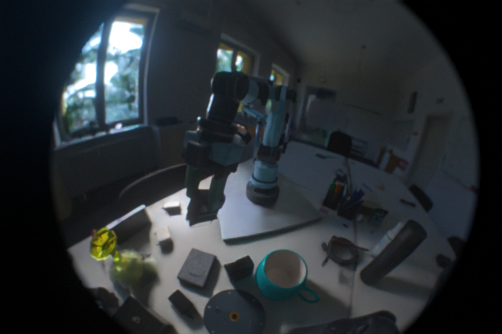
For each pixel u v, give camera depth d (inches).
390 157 117.01
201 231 16.14
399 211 24.73
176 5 37.27
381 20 41.24
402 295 6.76
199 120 7.10
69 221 19.06
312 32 94.66
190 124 76.52
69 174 24.38
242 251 14.64
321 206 24.86
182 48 60.13
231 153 7.56
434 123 58.23
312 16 68.96
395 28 40.29
